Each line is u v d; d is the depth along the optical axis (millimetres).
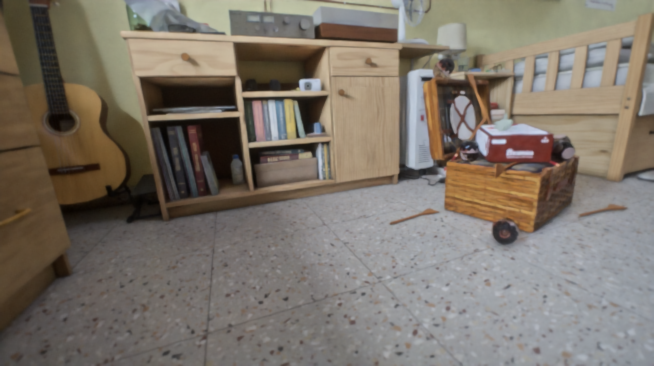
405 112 1581
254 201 1306
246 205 1295
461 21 1972
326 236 940
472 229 938
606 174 1463
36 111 1044
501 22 2112
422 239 884
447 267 721
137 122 1377
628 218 959
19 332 556
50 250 673
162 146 1111
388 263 755
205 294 657
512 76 1770
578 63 1488
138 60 989
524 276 666
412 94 1482
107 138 1143
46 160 1058
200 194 1218
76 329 559
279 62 1570
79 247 942
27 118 656
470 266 720
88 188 1116
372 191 1442
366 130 1396
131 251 896
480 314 551
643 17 1223
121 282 722
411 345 487
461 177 1048
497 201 953
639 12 2765
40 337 541
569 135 1601
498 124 1057
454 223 994
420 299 605
